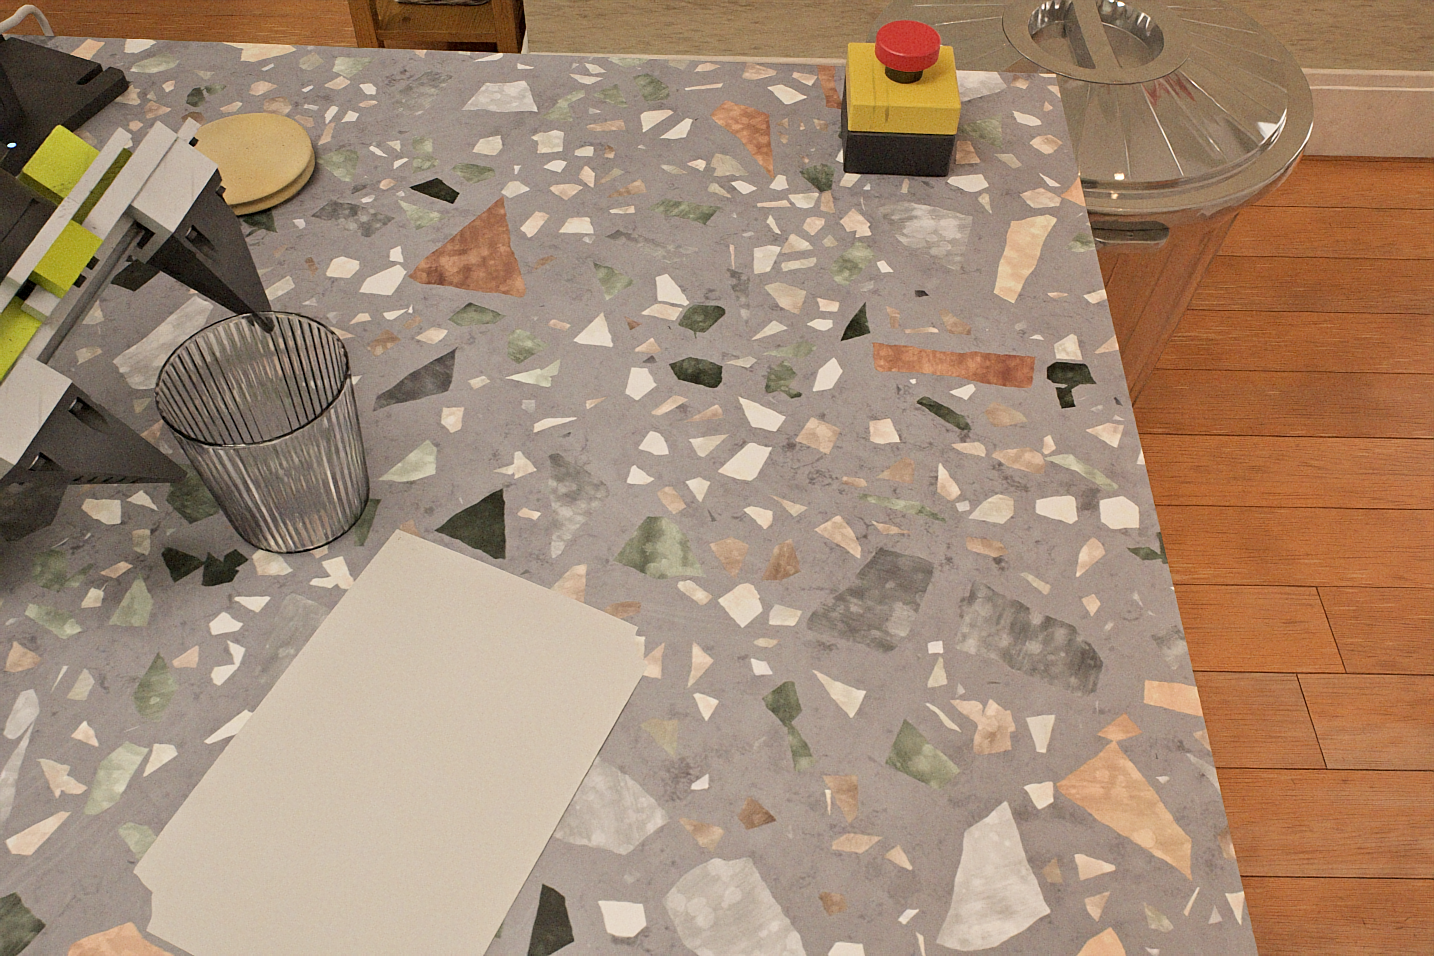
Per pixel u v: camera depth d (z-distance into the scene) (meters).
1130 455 0.669
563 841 0.527
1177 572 1.519
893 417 0.683
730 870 0.521
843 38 1.911
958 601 0.608
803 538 0.630
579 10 1.878
